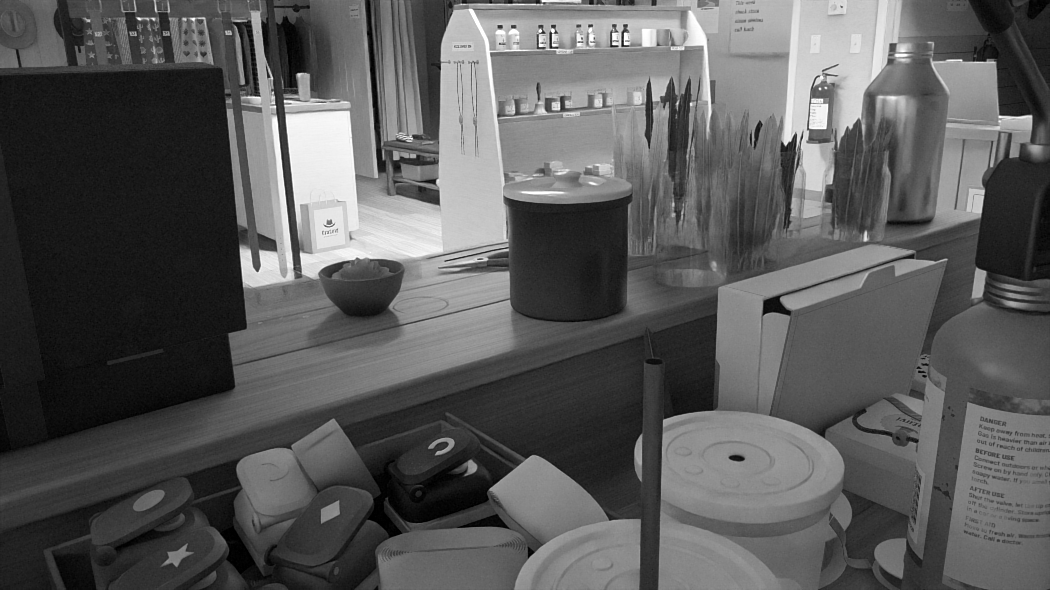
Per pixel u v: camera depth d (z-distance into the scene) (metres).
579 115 4.464
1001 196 0.408
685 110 1.083
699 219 1.053
